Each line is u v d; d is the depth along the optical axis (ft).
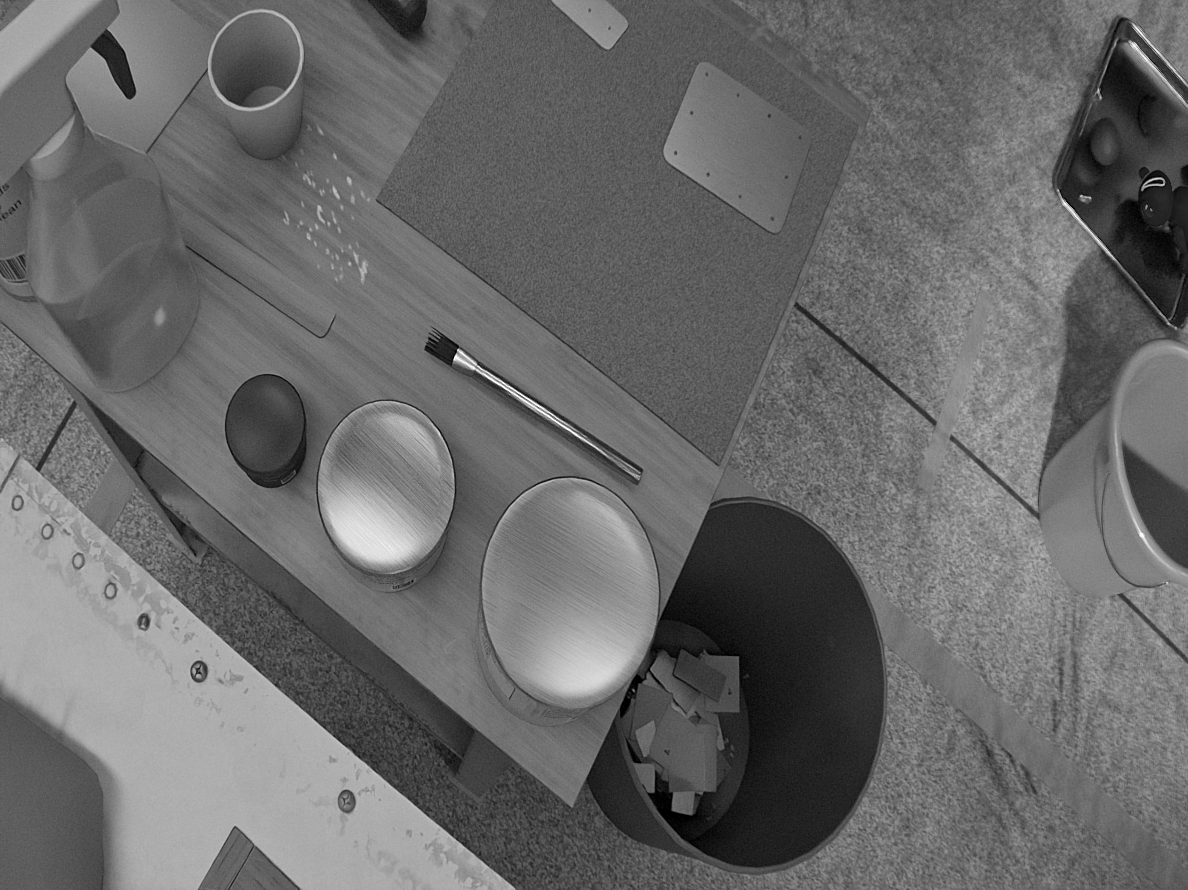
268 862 1.755
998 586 4.690
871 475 4.798
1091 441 4.227
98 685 1.823
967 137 5.201
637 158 2.181
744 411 2.073
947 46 5.324
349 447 1.863
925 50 5.312
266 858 1.757
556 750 1.936
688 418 2.063
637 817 3.612
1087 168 5.186
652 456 2.052
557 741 1.940
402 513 1.839
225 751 1.802
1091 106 5.274
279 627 4.634
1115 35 5.297
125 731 1.807
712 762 4.302
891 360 4.920
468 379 2.081
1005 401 4.886
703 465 2.049
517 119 2.196
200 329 2.100
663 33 2.250
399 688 3.764
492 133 2.188
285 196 2.161
